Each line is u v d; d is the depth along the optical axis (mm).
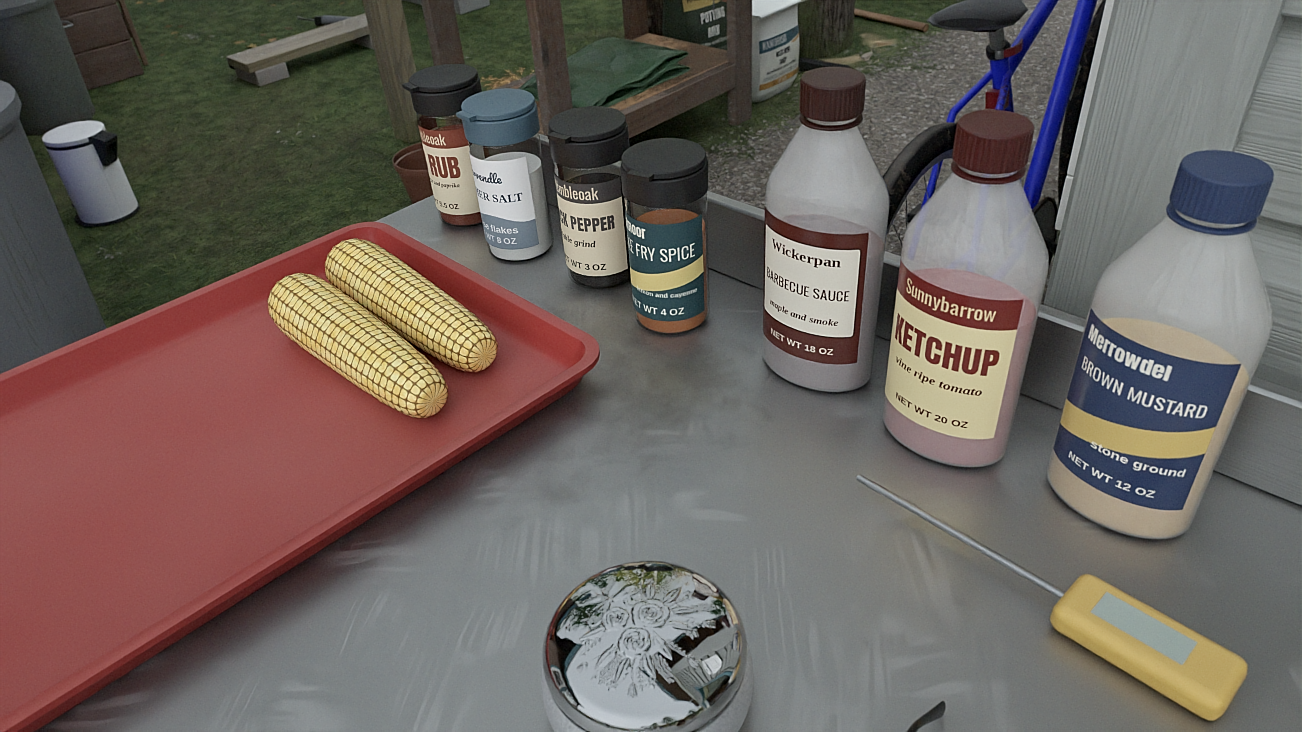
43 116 3490
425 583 470
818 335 548
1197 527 471
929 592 447
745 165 2947
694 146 589
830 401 568
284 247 2679
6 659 443
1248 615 426
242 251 2674
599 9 4458
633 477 524
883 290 596
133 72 4022
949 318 461
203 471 545
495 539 492
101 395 612
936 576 455
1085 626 410
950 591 447
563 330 603
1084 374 446
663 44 3282
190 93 3814
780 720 397
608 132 617
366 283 634
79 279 1999
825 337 547
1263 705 390
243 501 522
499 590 464
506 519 503
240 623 456
